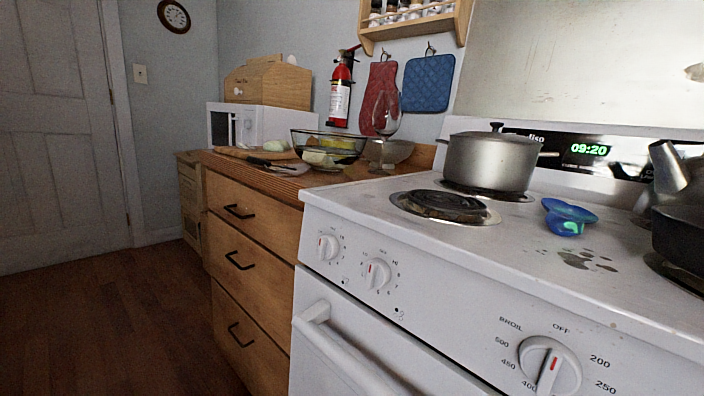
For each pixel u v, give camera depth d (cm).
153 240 194.1
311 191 43.9
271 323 69.0
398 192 51.4
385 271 34.4
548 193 67.9
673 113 58.4
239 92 118.1
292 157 83.1
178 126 188.9
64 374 97.2
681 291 24.5
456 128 82.3
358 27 98.0
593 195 62.3
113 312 128.0
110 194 169.6
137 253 180.5
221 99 202.9
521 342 25.8
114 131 163.3
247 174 64.1
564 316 23.6
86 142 155.6
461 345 29.6
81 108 150.1
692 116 56.7
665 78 58.4
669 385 19.7
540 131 68.4
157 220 194.0
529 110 75.5
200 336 119.9
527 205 52.8
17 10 126.1
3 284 138.5
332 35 120.5
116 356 106.2
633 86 61.7
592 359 22.5
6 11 123.6
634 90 61.7
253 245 69.6
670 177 41.4
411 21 84.6
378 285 34.8
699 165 40.7
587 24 65.3
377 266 34.7
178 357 108.6
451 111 90.2
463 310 29.3
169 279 157.0
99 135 158.6
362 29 97.3
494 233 34.5
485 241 31.4
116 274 156.3
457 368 30.3
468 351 29.2
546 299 22.9
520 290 24.2
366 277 34.8
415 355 33.1
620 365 21.4
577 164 63.8
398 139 95.2
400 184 59.9
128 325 121.5
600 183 61.4
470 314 28.9
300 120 119.5
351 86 117.3
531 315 25.2
